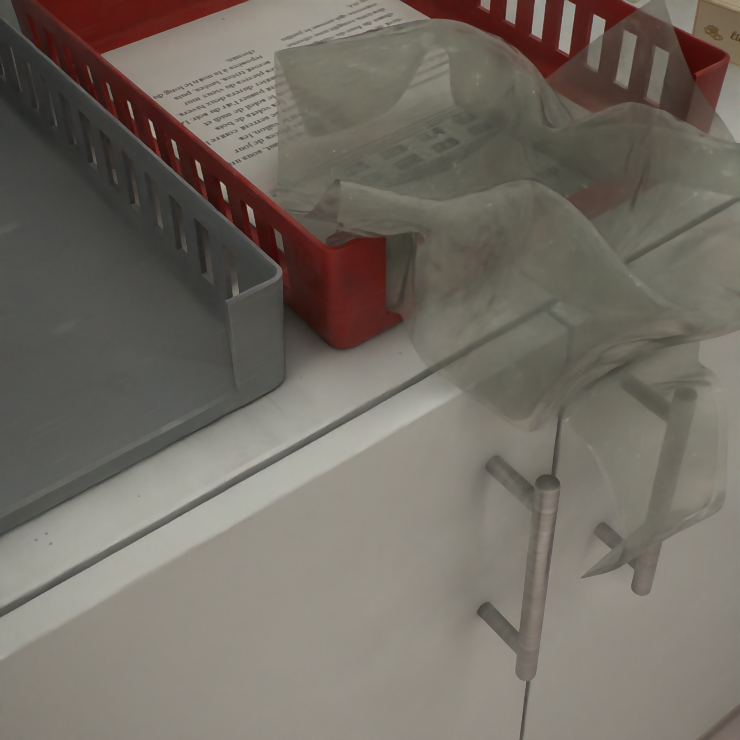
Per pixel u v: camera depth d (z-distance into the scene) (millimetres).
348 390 507
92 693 465
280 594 510
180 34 734
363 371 515
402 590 579
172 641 479
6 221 599
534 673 636
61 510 464
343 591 543
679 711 1043
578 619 754
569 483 628
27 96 651
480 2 721
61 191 617
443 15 744
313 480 475
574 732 886
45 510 462
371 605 568
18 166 636
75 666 447
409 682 647
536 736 836
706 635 957
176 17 755
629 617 813
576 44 662
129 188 576
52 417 496
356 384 510
